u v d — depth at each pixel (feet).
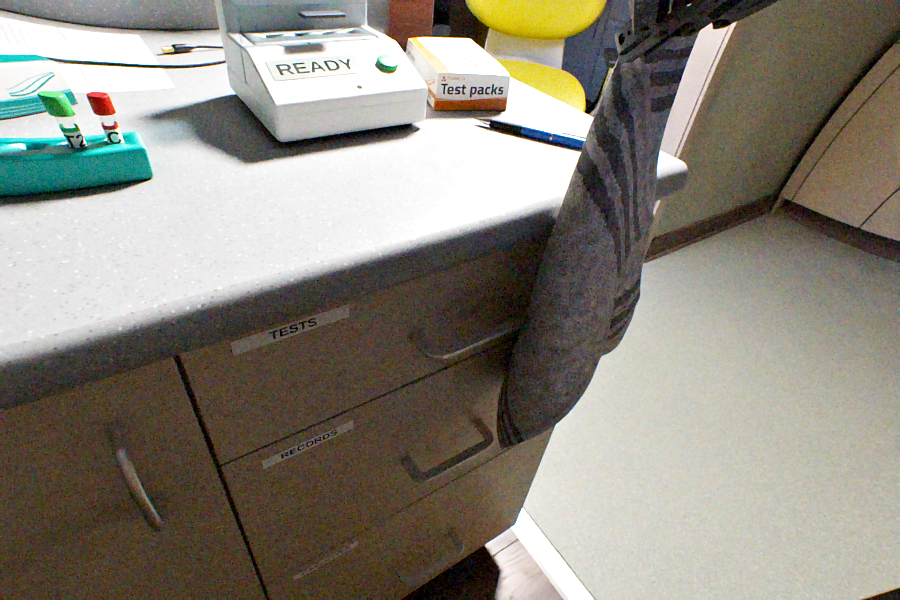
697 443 4.341
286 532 1.693
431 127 1.647
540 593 3.295
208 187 1.220
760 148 6.537
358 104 1.458
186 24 2.268
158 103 1.598
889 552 3.841
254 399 1.227
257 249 1.045
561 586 3.331
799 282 6.448
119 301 0.888
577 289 1.330
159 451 1.153
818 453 4.388
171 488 1.249
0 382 0.789
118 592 1.378
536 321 1.431
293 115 1.372
